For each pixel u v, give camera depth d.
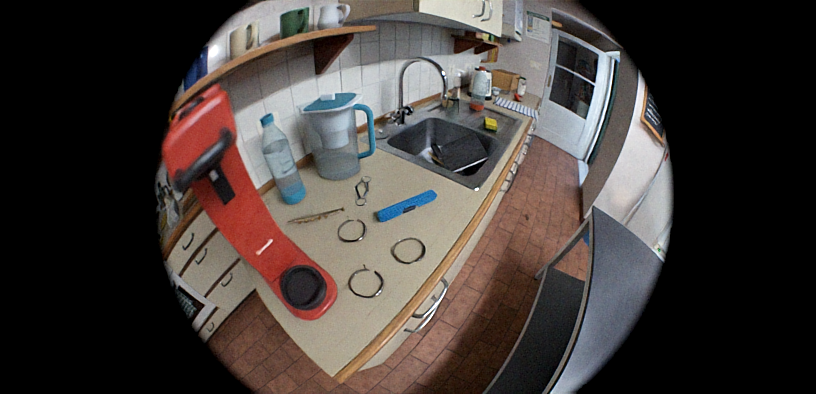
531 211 1.746
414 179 0.634
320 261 0.426
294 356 0.789
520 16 1.035
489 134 0.870
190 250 0.493
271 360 0.698
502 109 1.158
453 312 1.131
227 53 0.221
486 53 1.521
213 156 0.082
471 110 1.093
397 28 0.670
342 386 0.698
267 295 0.340
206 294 0.586
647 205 0.790
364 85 0.736
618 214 1.234
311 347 0.275
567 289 0.942
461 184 0.622
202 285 0.564
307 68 0.496
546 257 1.385
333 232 0.487
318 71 0.520
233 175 0.214
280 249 0.350
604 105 1.718
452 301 1.187
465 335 1.009
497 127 0.950
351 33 0.379
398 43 0.734
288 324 0.302
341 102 0.462
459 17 0.455
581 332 0.343
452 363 0.869
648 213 0.746
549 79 2.158
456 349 0.941
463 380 0.768
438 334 1.023
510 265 1.362
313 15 0.368
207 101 0.076
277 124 0.516
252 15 0.194
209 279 0.628
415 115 0.980
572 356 0.287
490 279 1.293
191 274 0.483
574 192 1.967
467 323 1.069
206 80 0.140
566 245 0.951
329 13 0.322
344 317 0.338
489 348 0.922
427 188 0.607
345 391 0.671
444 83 0.650
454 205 0.562
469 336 1.001
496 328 1.023
